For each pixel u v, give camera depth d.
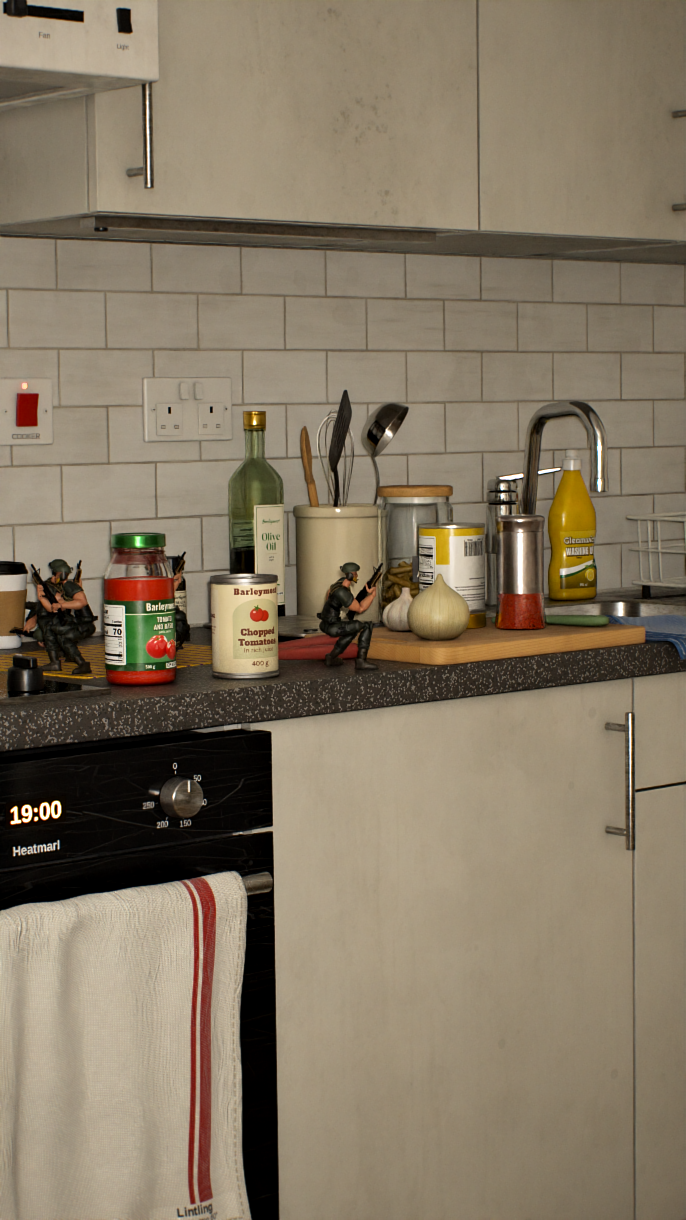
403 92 3.024
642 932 2.999
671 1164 3.058
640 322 3.796
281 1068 2.634
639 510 3.818
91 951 2.344
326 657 2.748
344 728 2.666
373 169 2.999
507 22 3.133
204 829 2.495
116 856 2.425
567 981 2.917
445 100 3.071
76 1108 2.348
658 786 3.022
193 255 3.228
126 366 3.168
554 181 3.204
